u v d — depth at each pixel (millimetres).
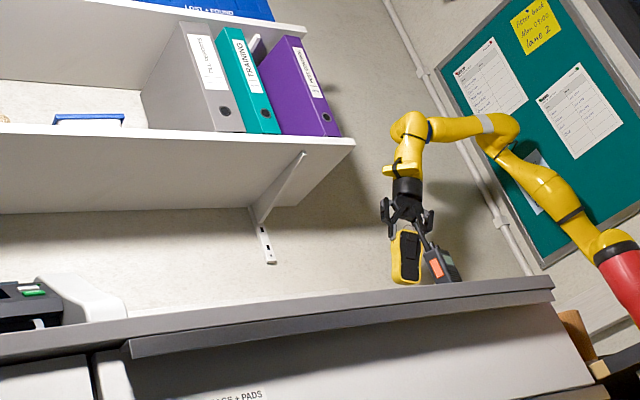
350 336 1168
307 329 1095
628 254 1473
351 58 2594
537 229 2347
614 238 2006
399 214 1898
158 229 1795
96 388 948
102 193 1678
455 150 2581
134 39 1845
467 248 2314
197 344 994
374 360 1165
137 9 1762
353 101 2460
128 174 1644
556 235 2296
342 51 2591
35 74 1844
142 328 988
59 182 1586
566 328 1542
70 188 1619
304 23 2576
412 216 1917
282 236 1974
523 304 1362
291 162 1832
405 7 2838
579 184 2242
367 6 2837
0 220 1617
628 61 2150
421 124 2015
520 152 2402
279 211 2019
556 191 2088
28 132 1415
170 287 1721
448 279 1475
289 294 1815
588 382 1375
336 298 1177
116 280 1666
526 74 2394
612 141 2168
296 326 1088
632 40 2178
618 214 2143
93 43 1813
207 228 1868
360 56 2627
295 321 1092
